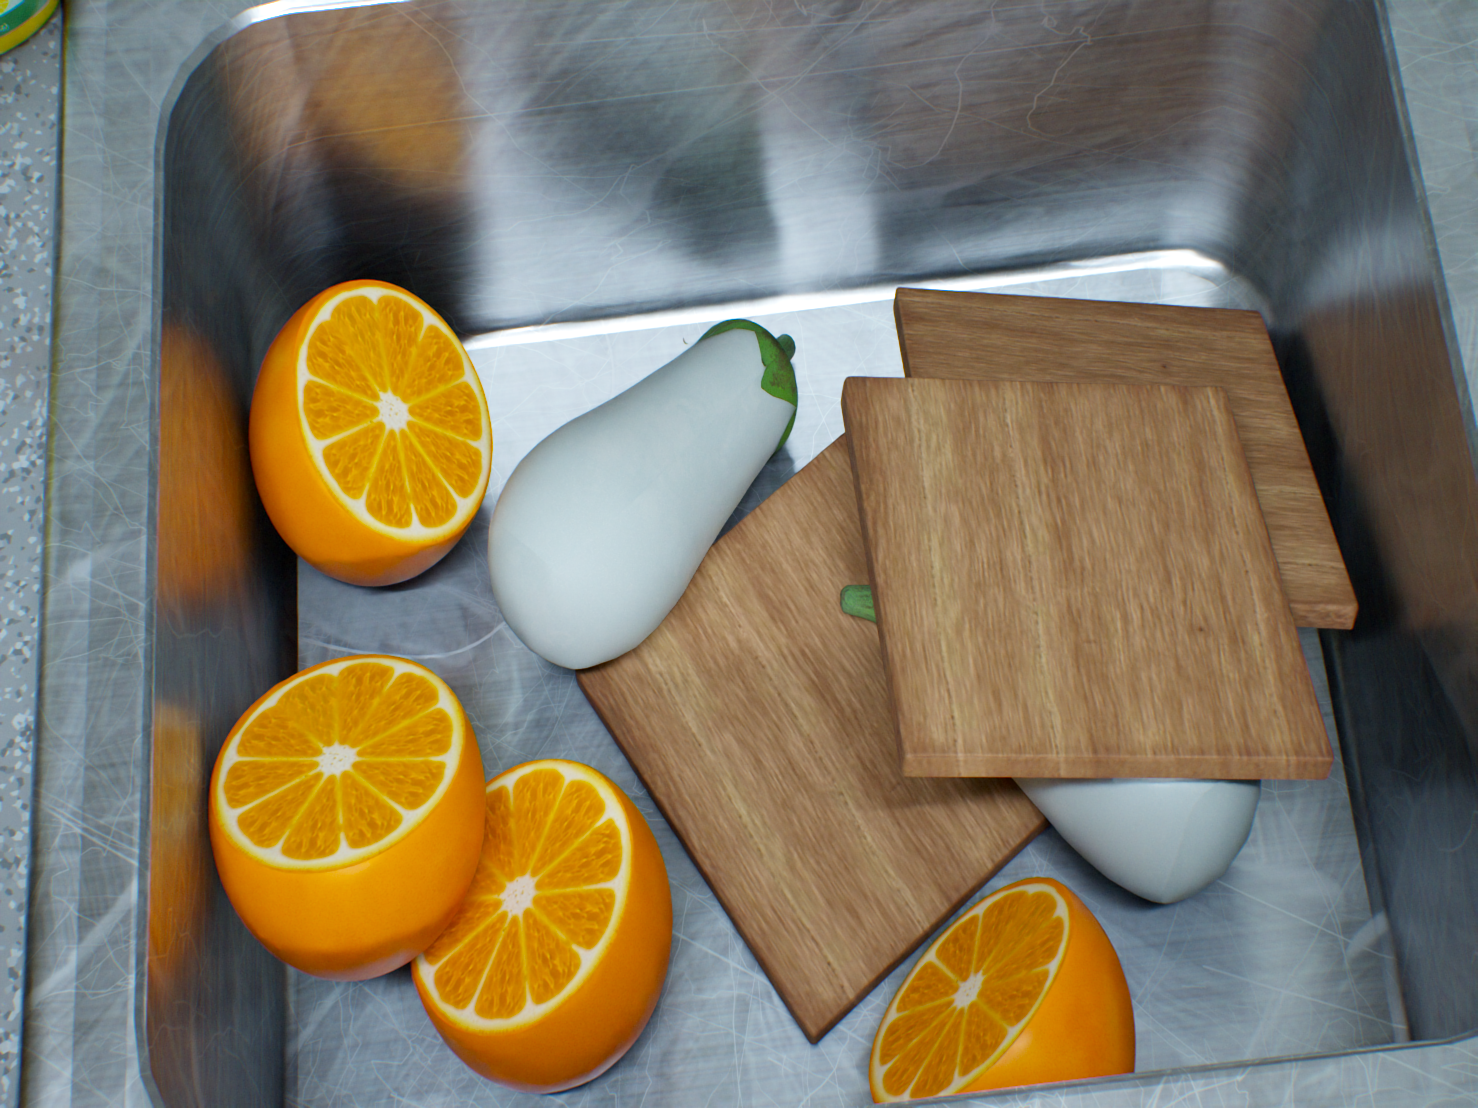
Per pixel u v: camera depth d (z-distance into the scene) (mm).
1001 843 1013
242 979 957
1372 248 990
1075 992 904
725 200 1089
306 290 1092
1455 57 960
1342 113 1018
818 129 1064
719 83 1040
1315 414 1071
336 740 935
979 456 1000
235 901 917
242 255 1049
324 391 1025
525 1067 936
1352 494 1028
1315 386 1070
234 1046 936
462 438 1060
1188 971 1005
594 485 1000
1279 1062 810
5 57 987
